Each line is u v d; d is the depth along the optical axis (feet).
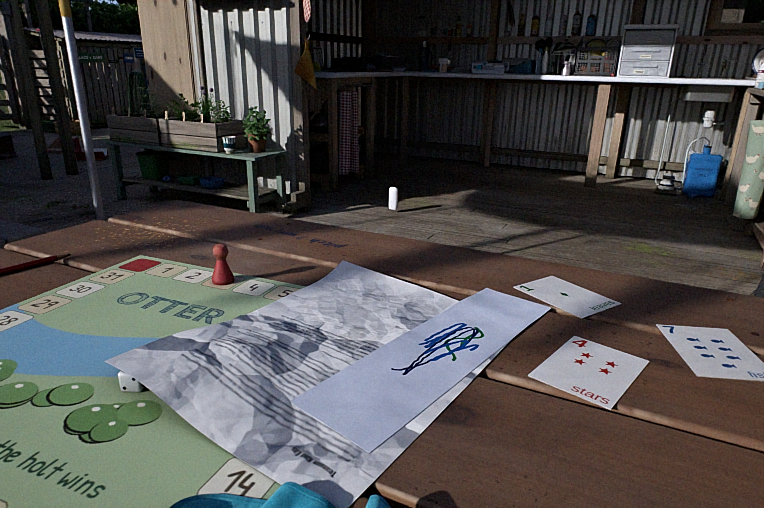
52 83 14.512
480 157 17.880
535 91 16.779
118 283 1.829
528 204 13.021
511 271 2.030
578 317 1.703
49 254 2.119
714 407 1.234
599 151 14.649
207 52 11.957
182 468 1.005
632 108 15.712
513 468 1.036
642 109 15.667
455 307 1.689
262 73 11.467
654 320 1.656
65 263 2.064
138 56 21.937
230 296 1.744
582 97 16.302
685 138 15.375
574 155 16.684
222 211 2.769
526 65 15.828
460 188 14.584
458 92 17.876
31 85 13.939
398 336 1.503
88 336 1.476
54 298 1.706
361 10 18.325
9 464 1.007
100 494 0.942
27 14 24.567
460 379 1.318
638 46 14.856
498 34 16.768
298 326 1.545
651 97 15.412
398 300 1.735
